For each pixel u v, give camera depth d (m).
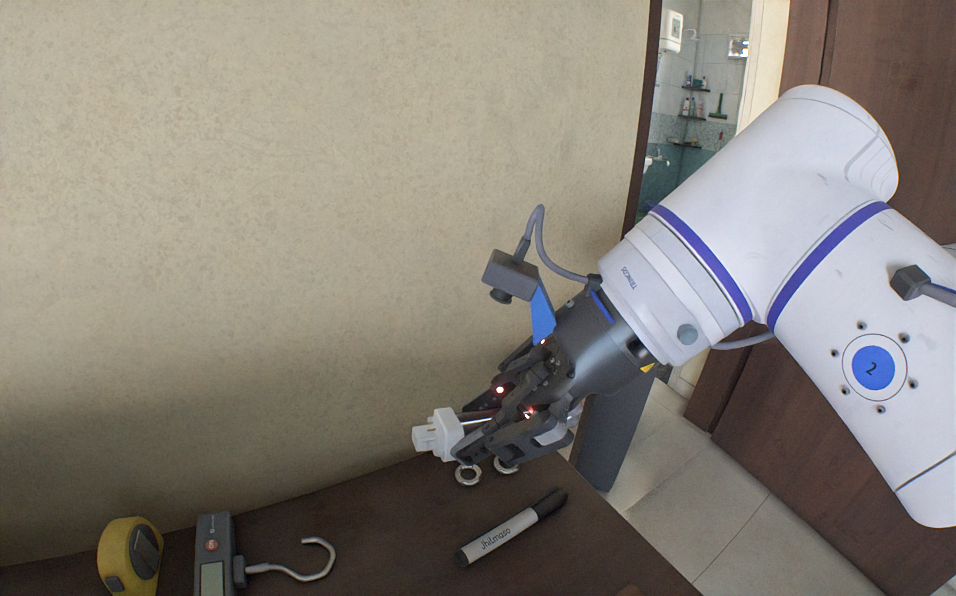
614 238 0.500
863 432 0.130
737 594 0.773
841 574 0.740
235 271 0.286
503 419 0.268
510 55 0.325
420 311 0.392
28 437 0.231
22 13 0.140
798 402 0.965
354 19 0.253
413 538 0.337
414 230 0.352
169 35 0.197
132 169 0.219
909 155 0.599
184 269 0.265
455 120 0.327
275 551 0.310
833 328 0.140
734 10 2.802
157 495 0.318
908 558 0.597
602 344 0.234
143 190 0.229
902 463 0.107
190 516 0.347
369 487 0.389
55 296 0.217
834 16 0.686
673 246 0.206
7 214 0.180
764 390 1.080
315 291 0.328
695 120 3.535
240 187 0.264
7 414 0.216
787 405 1.002
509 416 0.268
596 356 0.236
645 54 0.401
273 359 0.332
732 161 0.196
